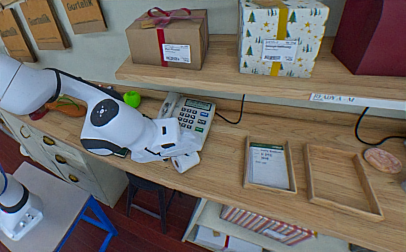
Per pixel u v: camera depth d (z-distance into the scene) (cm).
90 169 89.7
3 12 118.9
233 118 53.1
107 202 108.5
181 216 90.1
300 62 21.6
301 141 32.1
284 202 24.5
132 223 100.1
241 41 30.6
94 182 95.2
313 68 21.9
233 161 41.2
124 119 35.3
